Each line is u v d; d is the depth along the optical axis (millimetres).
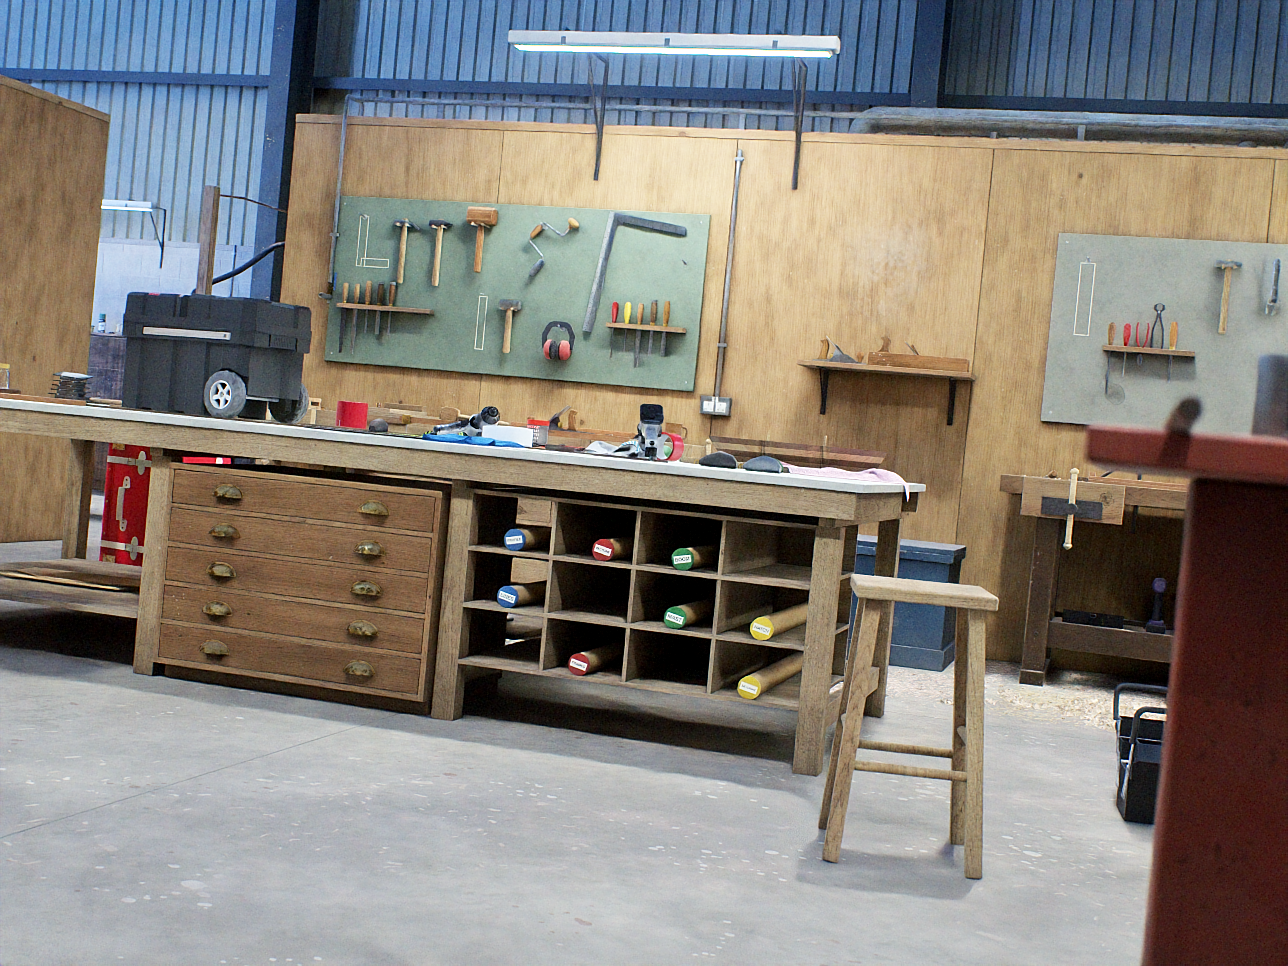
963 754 3752
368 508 4749
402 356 8412
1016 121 7593
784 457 5363
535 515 7437
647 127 8056
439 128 8383
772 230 7874
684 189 8003
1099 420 7409
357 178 8515
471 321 8302
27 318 8673
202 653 4933
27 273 8638
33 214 8639
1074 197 7467
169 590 4968
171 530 4968
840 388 7772
